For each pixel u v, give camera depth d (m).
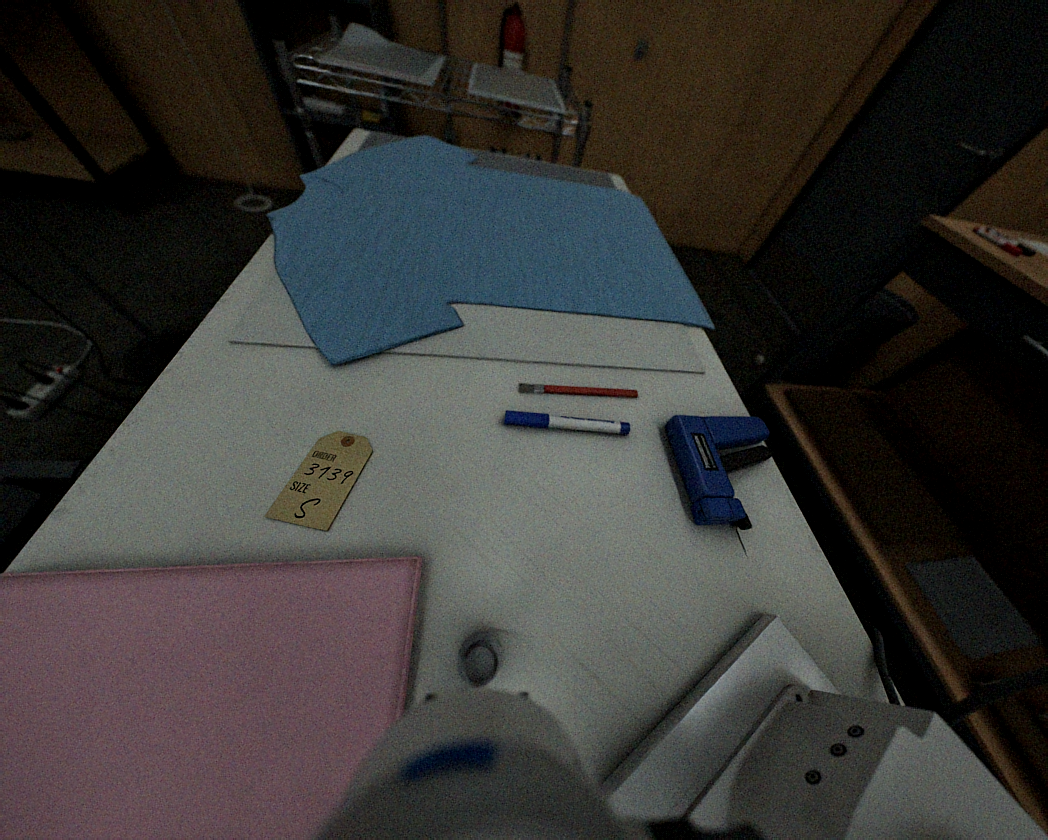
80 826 0.150
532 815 0.050
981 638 0.985
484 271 0.464
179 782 0.161
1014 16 1.310
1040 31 1.246
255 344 0.335
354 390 0.323
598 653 0.232
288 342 0.338
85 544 0.218
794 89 1.878
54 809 0.151
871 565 1.089
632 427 0.356
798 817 0.151
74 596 0.194
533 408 0.348
